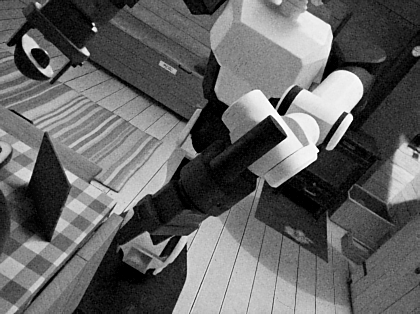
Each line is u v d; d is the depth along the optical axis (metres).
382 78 2.528
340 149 2.546
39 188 0.768
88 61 3.097
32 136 1.398
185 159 1.105
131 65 2.917
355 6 2.646
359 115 2.650
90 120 2.446
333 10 2.723
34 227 0.748
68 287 0.745
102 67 3.137
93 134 2.344
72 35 0.609
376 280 2.127
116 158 2.268
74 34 0.609
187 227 0.547
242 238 2.271
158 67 2.863
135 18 3.106
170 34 3.128
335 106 0.679
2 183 0.793
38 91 2.416
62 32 0.606
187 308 1.687
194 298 1.749
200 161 0.488
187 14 3.018
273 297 2.009
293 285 2.163
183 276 1.597
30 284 0.655
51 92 2.477
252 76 0.868
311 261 2.433
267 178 0.469
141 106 2.940
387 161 3.100
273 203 2.761
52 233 0.724
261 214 2.569
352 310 2.243
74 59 0.625
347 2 2.676
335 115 0.658
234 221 2.363
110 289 1.382
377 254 2.267
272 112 0.467
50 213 0.726
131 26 2.903
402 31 2.635
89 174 1.388
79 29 0.607
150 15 3.104
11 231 0.717
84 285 0.990
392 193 3.213
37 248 0.715
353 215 2.914
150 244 1.089
